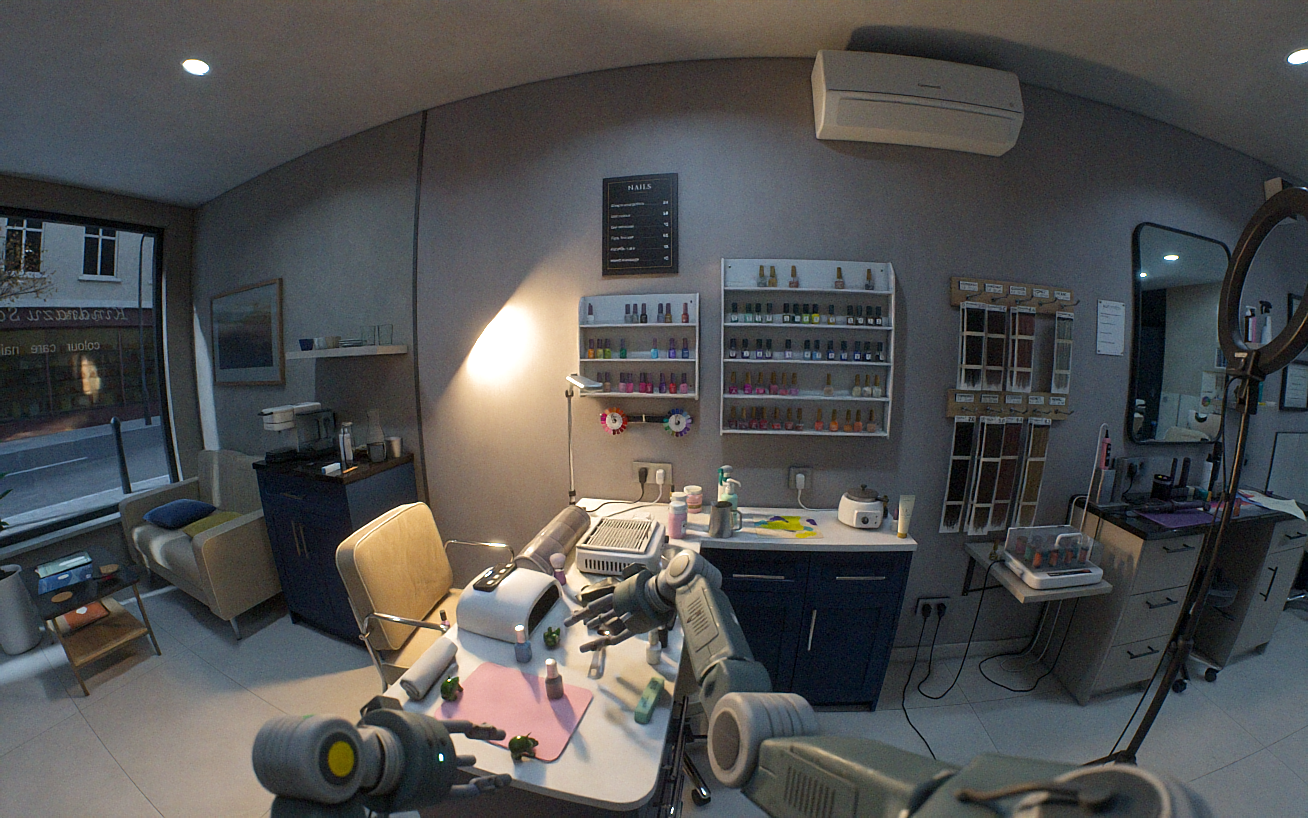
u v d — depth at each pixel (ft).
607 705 2.160
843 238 4.794
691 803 3.444
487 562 6.271
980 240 4.464
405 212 5.735
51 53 1.516
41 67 1.561
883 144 4.519
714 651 1.596
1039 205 4.217
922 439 4.943
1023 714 3.811
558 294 5.495
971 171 4.347
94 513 4.958
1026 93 3.981
